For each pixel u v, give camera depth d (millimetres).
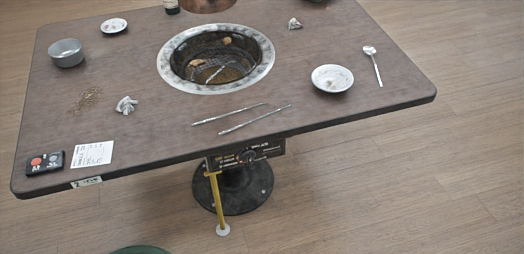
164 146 1075
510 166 1882
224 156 1117
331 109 1157
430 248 1609
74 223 1732
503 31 2653
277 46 1379
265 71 1282
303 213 1736
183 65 1396
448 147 1972
